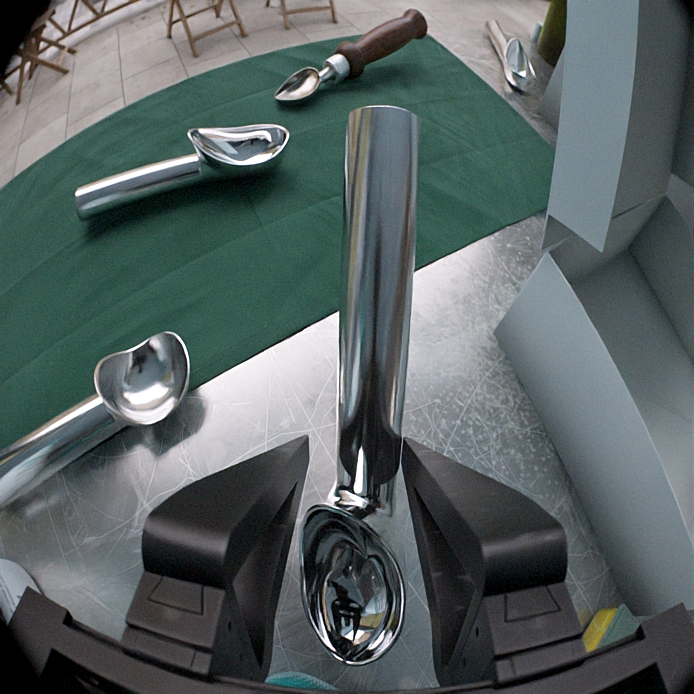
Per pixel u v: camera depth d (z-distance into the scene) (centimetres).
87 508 18.0
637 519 18.2
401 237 12.2
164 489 19.6
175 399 20.4
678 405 27.3
